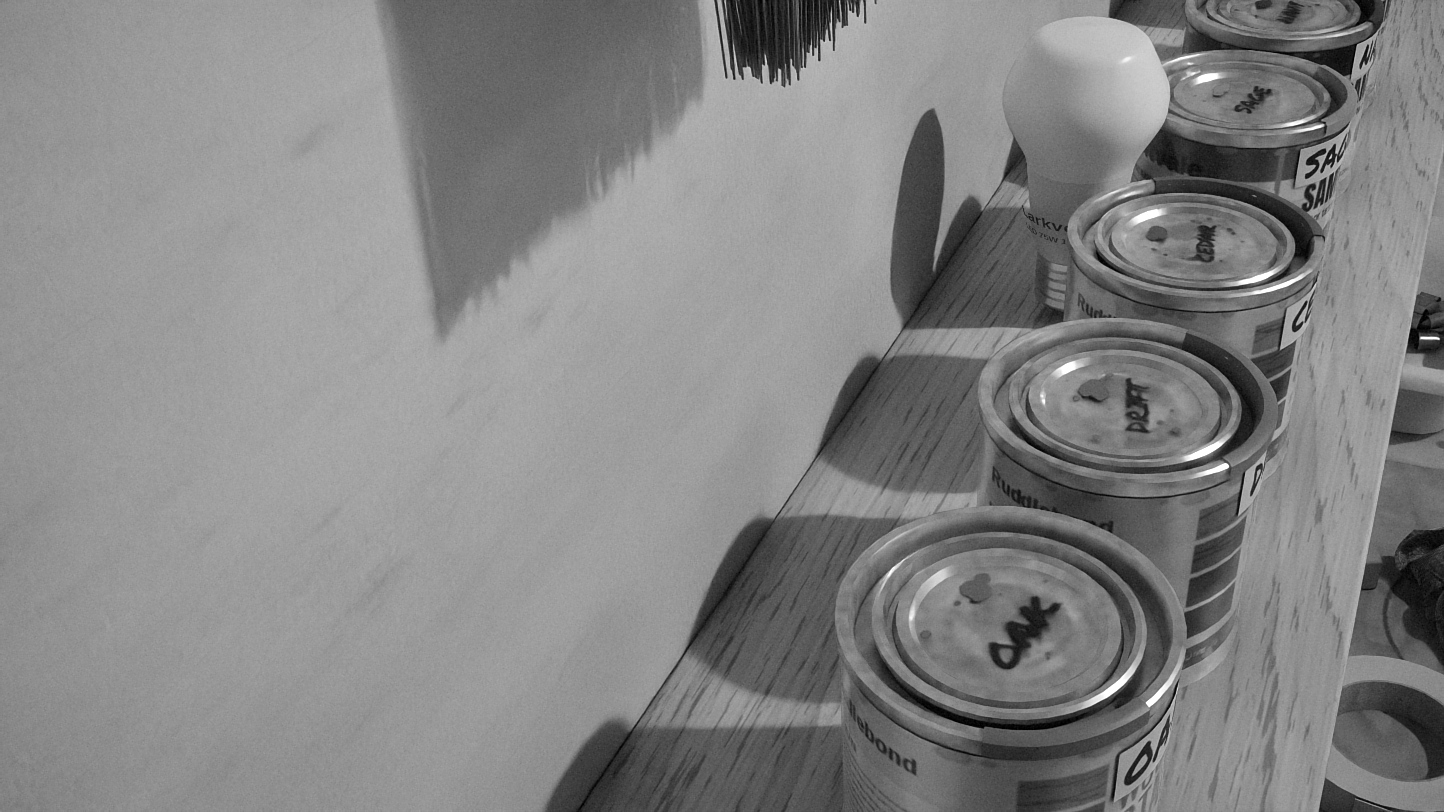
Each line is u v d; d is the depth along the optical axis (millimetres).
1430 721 894
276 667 259
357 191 253
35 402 200
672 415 387
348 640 276
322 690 272
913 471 485
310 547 261
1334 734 900
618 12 321
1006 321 555
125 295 211
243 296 233
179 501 229
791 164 426
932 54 525
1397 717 907
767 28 251
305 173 240
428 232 274
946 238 587
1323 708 392
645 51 335
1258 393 385
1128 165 506
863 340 518
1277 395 453
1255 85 544
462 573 308
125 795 231
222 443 235
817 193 450
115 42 201
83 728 220
